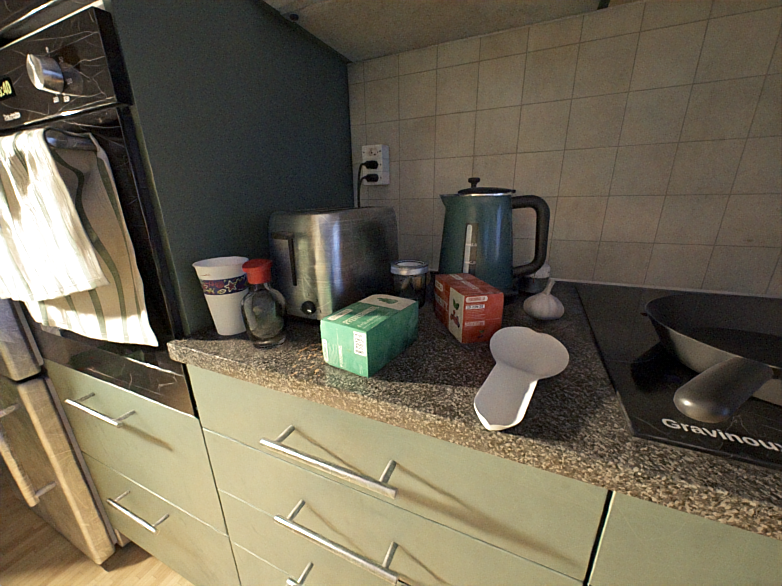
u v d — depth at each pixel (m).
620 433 0.295
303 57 0.704
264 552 0.616
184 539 0.771
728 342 0.436
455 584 0.417
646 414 0.309
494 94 0.734
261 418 0.488
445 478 0.370
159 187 0.466
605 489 0.294
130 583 0.978
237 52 0.556
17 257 0.526
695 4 0.568
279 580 0.625
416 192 0.877
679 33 0.587
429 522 0.403
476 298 0.454
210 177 0.537
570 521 0.319
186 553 0.793
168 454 0.666
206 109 0.517
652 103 0.629
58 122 0.476
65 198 0.413
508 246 0.611
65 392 0.813
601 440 0.287
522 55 0.692
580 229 0.743
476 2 0.589
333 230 0.495
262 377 0.425
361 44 0.745
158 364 0.567
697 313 0.490
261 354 0.457
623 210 0.699
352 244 0.526
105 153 0.447
